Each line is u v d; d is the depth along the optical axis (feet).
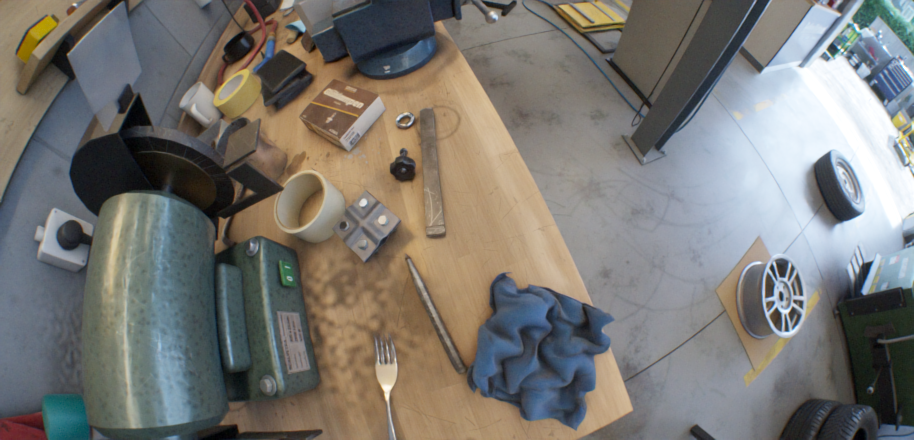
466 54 5.836
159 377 0.309
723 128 4.433
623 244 3.774
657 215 3.883
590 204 4.092
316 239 1.047
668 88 3.141
